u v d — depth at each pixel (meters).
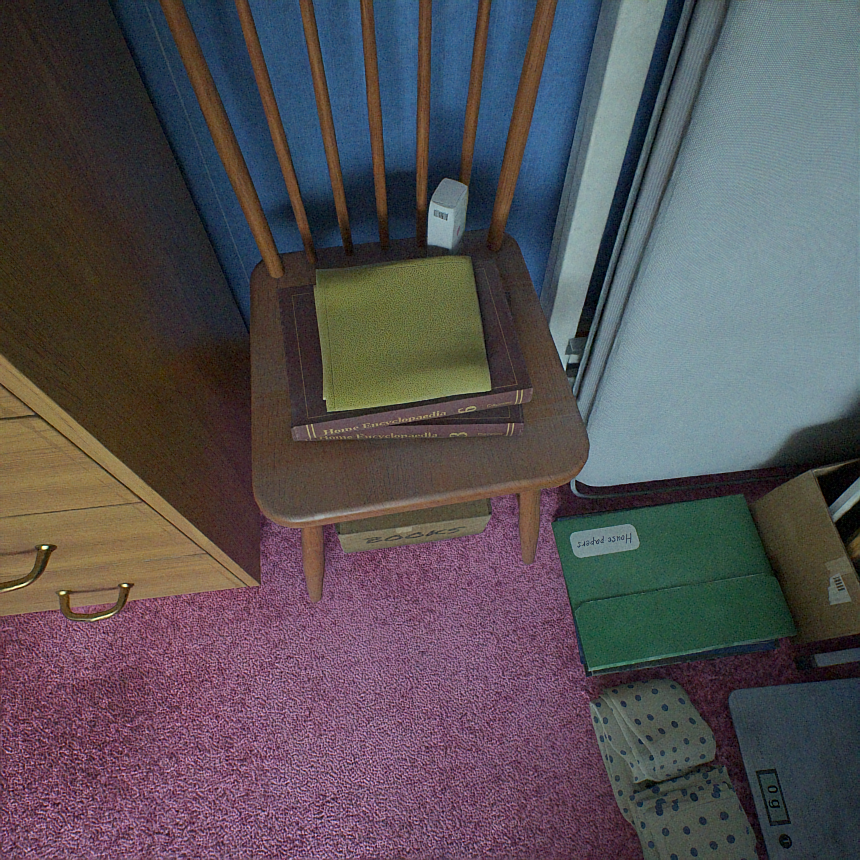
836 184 0.640
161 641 1.034
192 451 0.714
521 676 1.025
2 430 0.446
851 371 0.907
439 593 1.077
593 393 0.920
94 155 0.528
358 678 1.019
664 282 0.725
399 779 0.960
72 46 0.507
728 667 1.042
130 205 0.599
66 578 0.819
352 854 0.918
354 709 0.998
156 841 0.919
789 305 0.781
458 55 0.715
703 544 1.065
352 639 1.042
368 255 0.807
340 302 0.681
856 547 0.928
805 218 0.671
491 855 0.922
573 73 0.754
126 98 0.618
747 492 1.171
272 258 0.761
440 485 0.680
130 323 0.569
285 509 0.664
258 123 0.762
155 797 0.942
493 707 1.004
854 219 0.681
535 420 0.716
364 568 1.092
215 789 0.947
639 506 1.107
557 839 0.934
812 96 0.561
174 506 0.635
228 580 0.941
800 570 1.000
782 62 0.531
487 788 0.959
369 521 0.996
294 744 0.977
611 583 1.033
